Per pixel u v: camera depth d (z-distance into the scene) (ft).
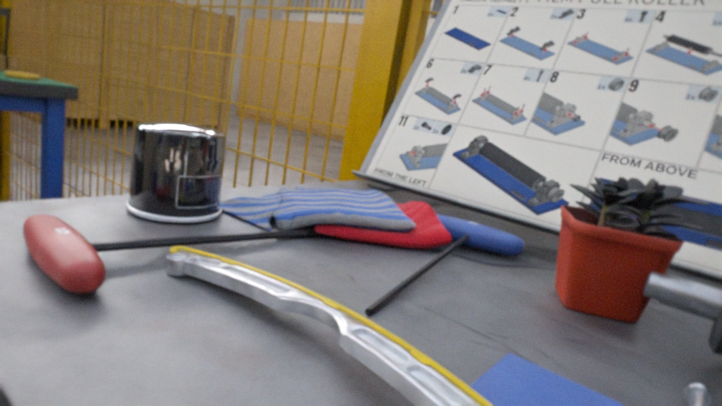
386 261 1.122
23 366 0.553
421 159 1.892
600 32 1.740
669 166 1.451
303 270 0.985
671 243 0.905
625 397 0.697
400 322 0.824
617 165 1.526
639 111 1.560
